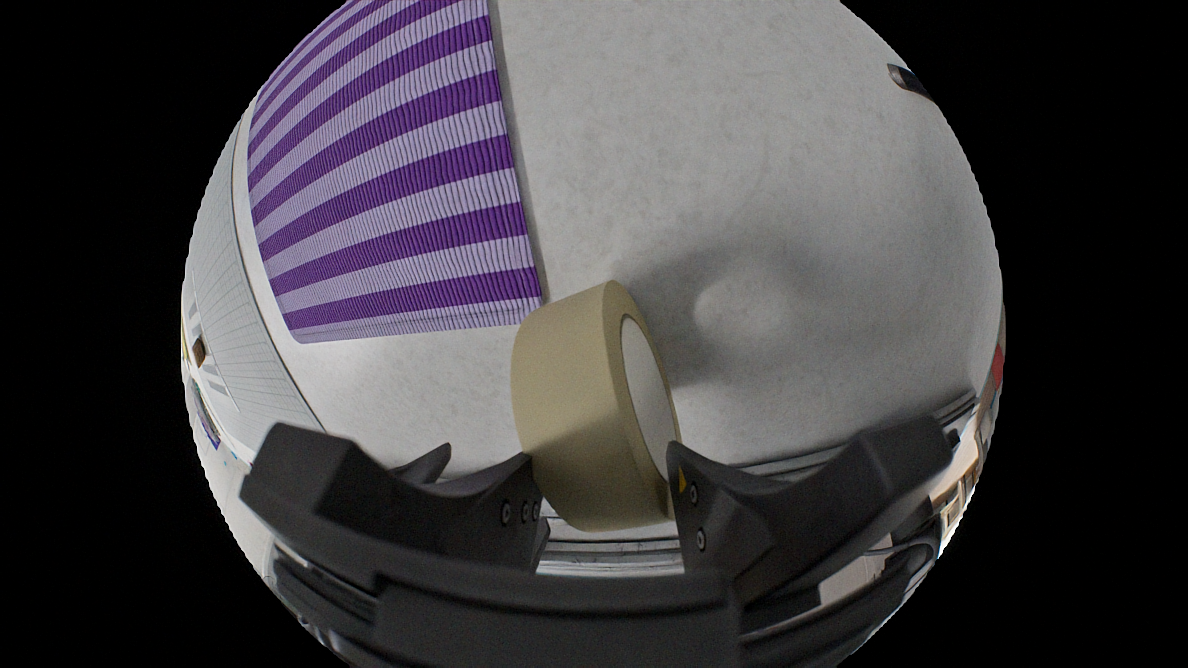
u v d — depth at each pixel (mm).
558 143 152
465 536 59
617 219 171
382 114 140
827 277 172
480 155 154
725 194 157
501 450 281
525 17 114
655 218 169
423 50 120
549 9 111
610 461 106
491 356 226
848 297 177
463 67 128
